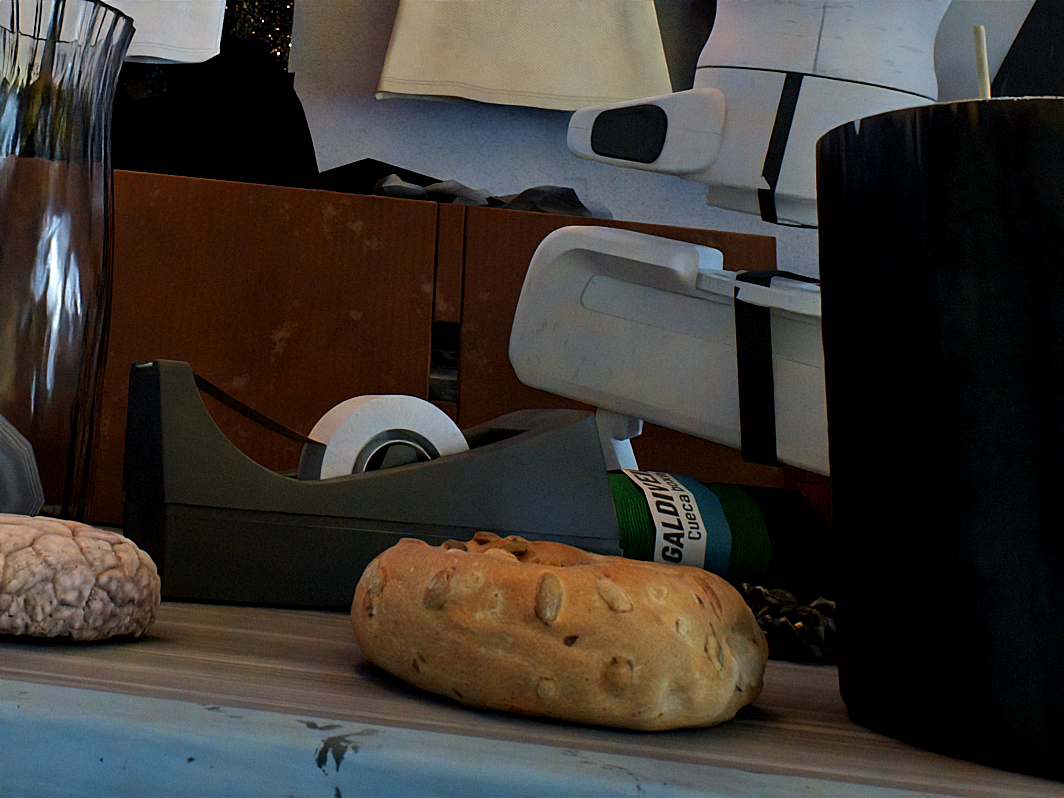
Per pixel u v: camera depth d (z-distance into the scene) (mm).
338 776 185
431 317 589
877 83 435
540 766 185
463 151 1964
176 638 274
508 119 1976
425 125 1981
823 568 456
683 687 220
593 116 498
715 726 234
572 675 219
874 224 265
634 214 1916
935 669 232
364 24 2041
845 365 267
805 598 459
